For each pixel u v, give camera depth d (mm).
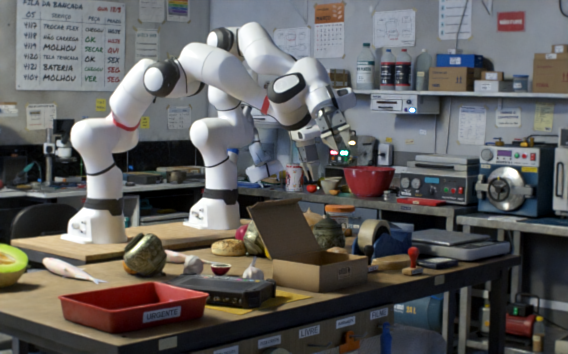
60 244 3057
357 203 5198
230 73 2840
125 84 3010
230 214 3498
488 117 5390
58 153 5368
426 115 5651
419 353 2913
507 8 5284
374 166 5892
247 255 2952
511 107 5295
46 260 2614
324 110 2686
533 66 4941
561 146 4714
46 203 5160
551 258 5176
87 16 5971
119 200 3119
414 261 2709
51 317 2096
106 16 6080
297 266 2469
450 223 4866
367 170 5214
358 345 2466
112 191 3101
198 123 3435
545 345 4751
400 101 5465
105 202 3091
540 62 4917
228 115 3513
